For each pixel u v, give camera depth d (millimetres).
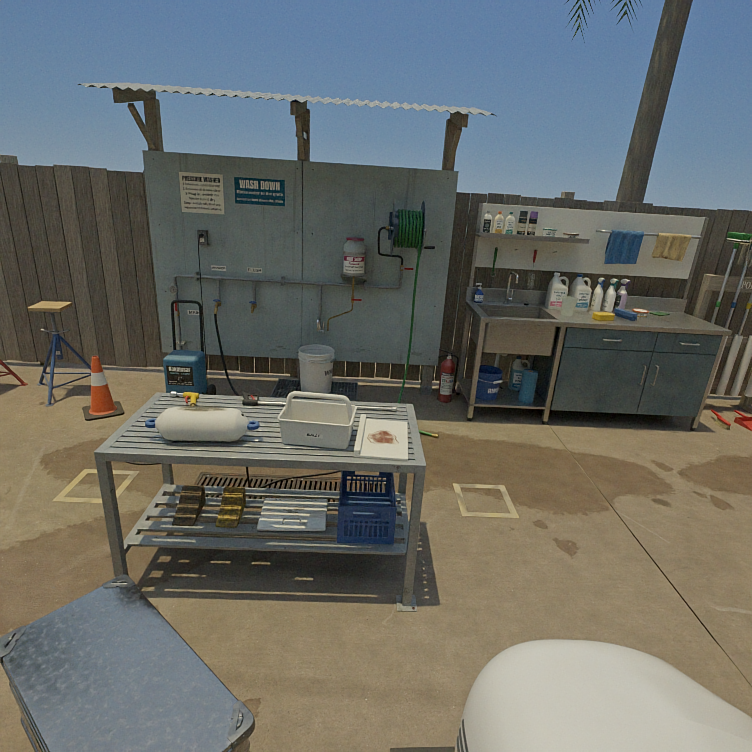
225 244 4012
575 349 3841
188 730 1315
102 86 3096
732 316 4598
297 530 2249
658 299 4342
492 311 4227
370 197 3909
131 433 2032
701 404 4057
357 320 4264
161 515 2309
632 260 4097
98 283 4355
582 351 3849
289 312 4225
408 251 4066
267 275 4109
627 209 4233
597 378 3933
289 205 3917
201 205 3901
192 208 3907
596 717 1057
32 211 4129
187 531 2223
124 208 4137
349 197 3906
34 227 4175
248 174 3829
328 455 1965
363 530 2184
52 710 1342
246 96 3132
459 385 4542
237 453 1931
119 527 2034
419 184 3883
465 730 1208
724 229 4312
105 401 3745
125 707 1362
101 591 1737
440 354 4664
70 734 1288
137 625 1614
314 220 3962
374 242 4034
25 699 1366
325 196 3899
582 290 4105
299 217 3951
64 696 1380
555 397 3984
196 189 3858
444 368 4298
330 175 3845
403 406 2458
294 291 4162
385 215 3961
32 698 1370
